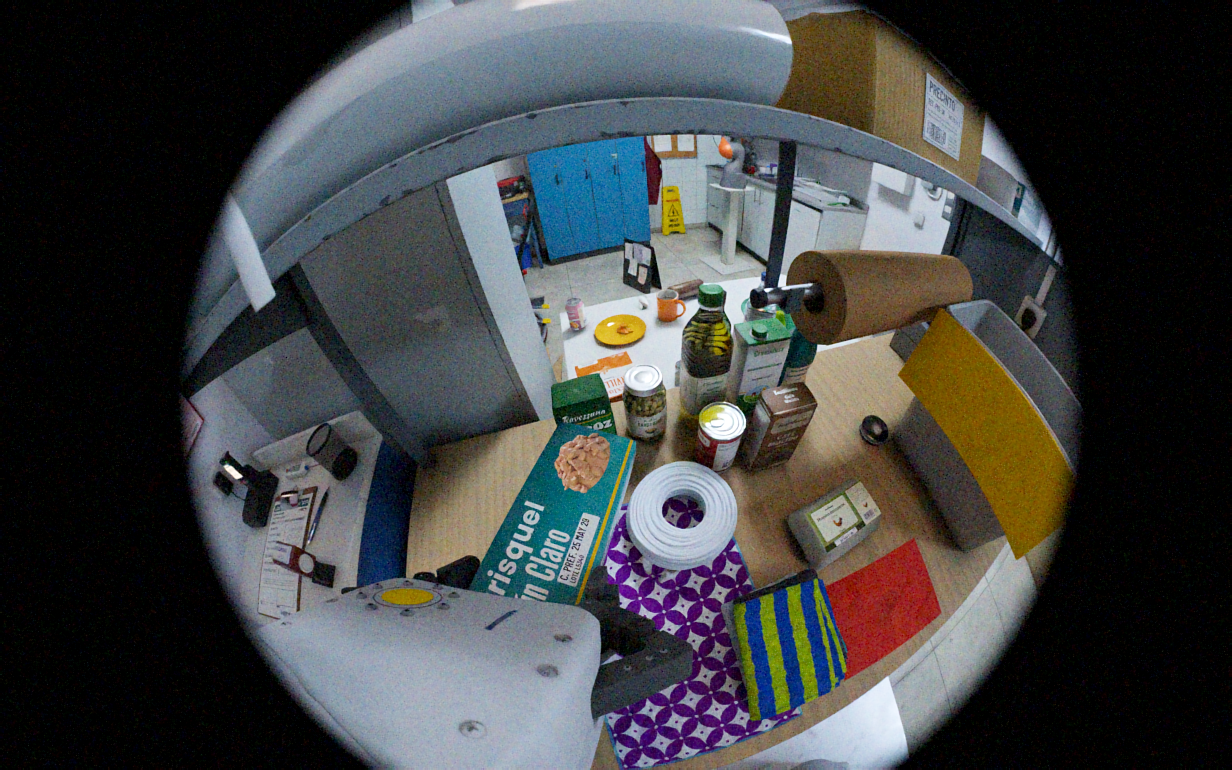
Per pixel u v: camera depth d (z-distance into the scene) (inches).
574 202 113.03
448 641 2.23
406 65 2.42
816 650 10.66
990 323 14.03
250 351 6.81
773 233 13.31
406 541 21.44
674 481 18.83
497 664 2.09
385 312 17.10
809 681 9.58
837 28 3.00
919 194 51.60
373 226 12.92
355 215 3.33
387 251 14.40
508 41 2.83
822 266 13.88
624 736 10.21
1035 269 9.56
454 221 14.86
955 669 19.98
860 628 12.27
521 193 107.59
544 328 92.68
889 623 11.80
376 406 17.23
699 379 19.64
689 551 15.78
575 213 116.63
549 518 7.32
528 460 23.29
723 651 13.31
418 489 21.85
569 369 39.36
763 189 96.40
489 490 21.66
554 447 9.12
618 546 18.38
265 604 8.96
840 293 13.22
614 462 8.97
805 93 5.81
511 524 7.02
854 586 14.22
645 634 3.90
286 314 9.39
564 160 99.01
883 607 12.67
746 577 16.14
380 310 16.84
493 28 2.52
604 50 3.46
